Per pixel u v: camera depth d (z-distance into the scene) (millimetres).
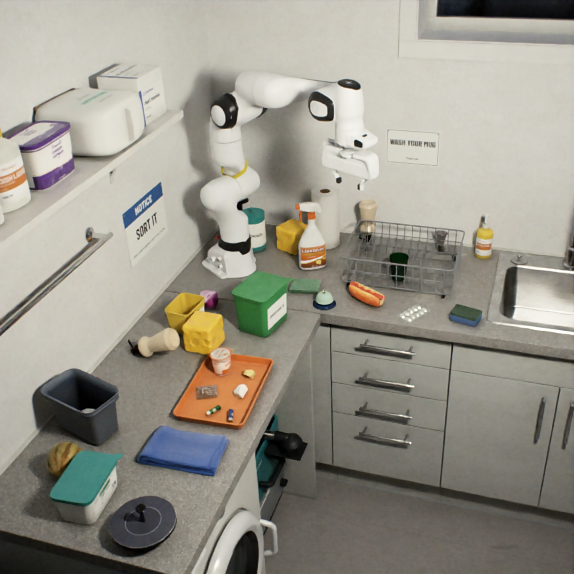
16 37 1864
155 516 1814
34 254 2045
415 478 2945
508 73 2623
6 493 1952
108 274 2425
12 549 1879
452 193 2916
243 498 2287
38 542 1824
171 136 2717
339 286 2773
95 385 2128
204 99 2940
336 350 2739
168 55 2617
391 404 2790
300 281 2783
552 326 2499
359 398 2823
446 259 2915
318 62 2814
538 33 2666
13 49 1859
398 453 2905
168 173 2732
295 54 2825
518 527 2938
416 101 2774
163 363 2409
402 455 2904
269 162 3095
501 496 2854
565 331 2470
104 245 2379
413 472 2932
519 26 2683
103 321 2433
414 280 2790
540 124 2678
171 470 2001
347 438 2948
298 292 2743
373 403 2814
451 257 2927
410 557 2836
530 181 2796
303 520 3008
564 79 2576
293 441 2673
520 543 2872
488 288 2722
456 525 2958
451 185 2900
